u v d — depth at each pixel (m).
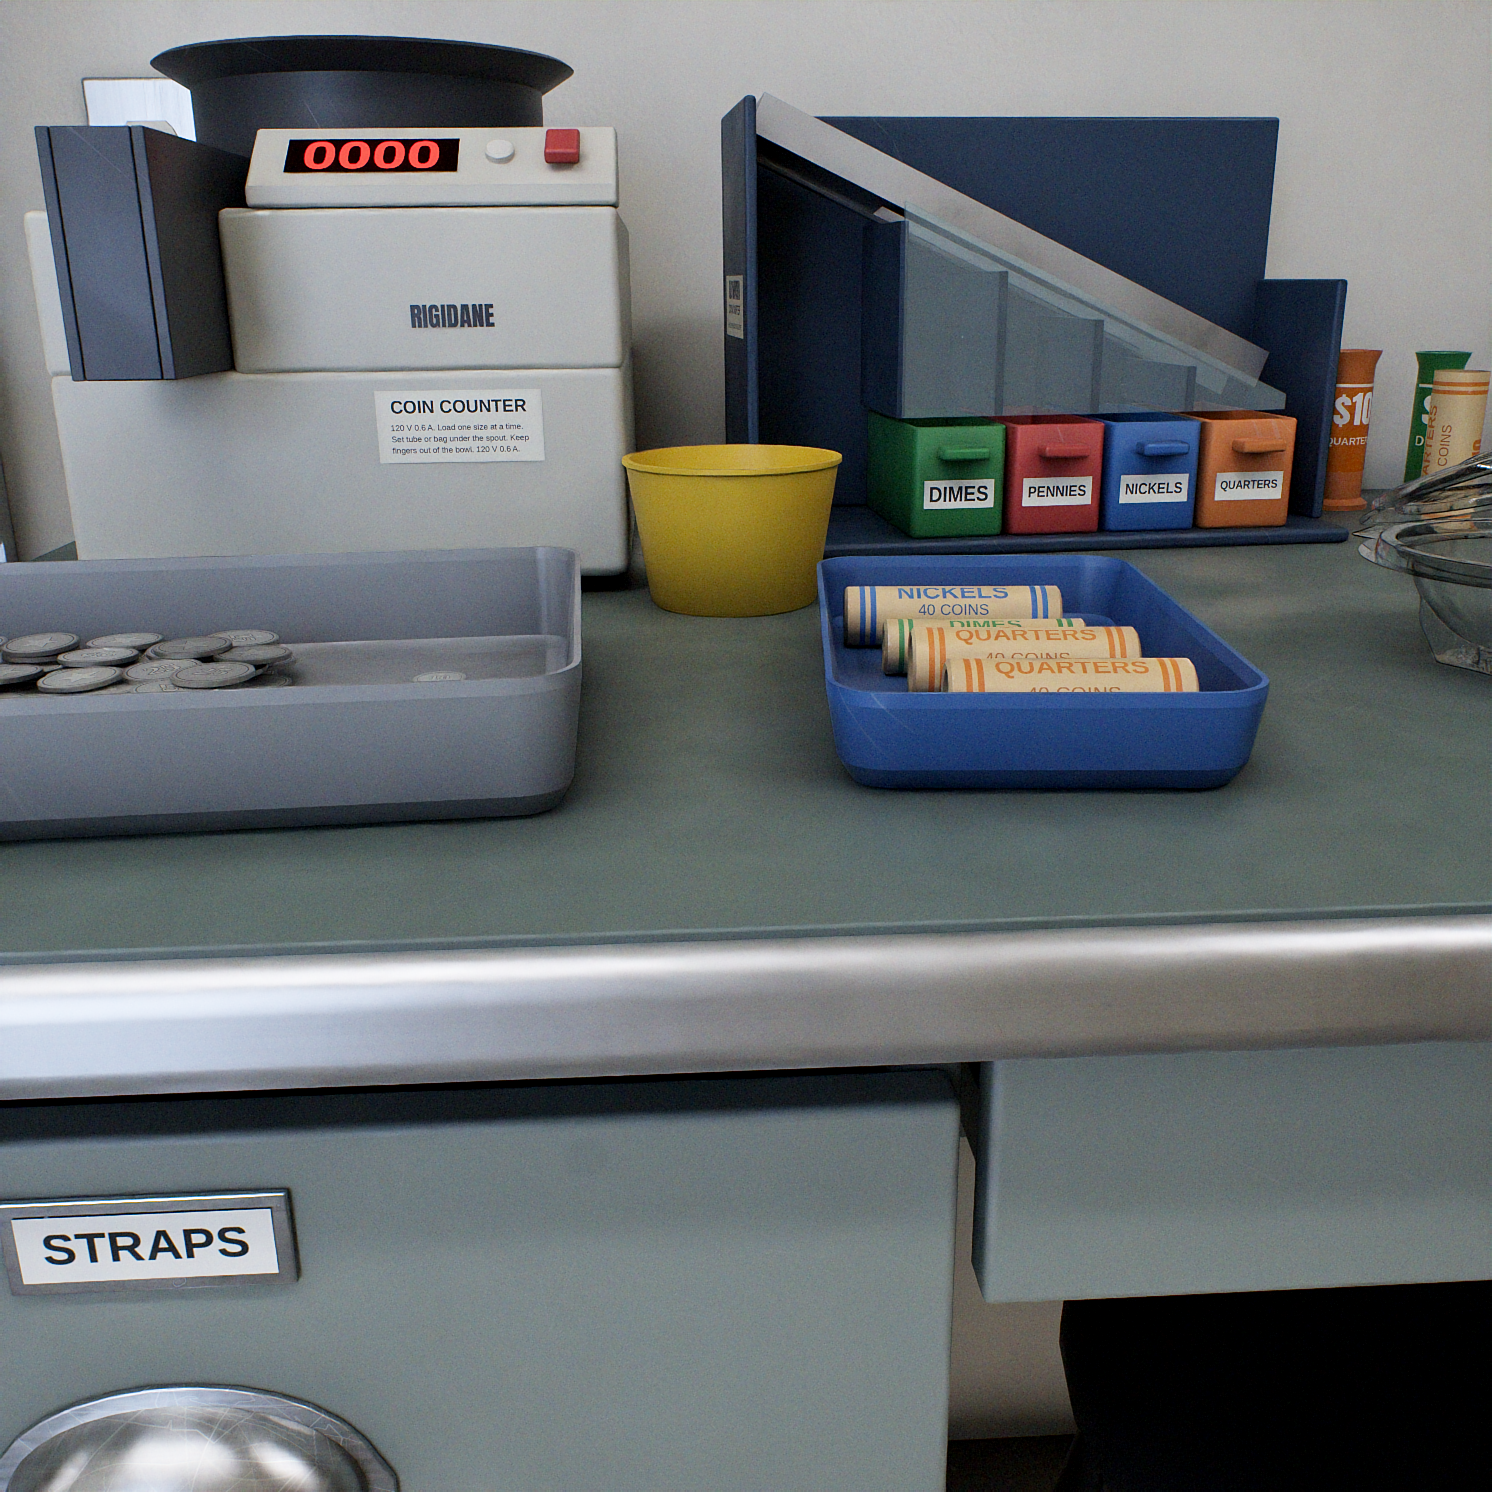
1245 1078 0.351
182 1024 0.303
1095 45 0.856
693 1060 0.314
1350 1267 0.370
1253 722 0.383
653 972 0.308
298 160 0.593
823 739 0.441
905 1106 0.349
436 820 0.378
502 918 0.319
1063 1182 0.357
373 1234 0.351
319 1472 0.358
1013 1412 1.166
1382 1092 0.354
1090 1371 0.613
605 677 0.512
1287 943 0.315
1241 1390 0.583
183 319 0.546
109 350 0.532
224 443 0.615
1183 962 0.313
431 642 0.536
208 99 0.648
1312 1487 0.539
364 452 0.619
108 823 0.363
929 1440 0.380
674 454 0.647
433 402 0.614
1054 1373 1.156
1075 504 0.733
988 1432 1.171
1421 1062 0.352
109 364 0.533
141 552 0.627
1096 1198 0.359
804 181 0.756
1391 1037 0.322
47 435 0.890
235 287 0.596
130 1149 0.340
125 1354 0.357
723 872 0.343
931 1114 0.349
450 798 0.369
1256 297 0.824
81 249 0.521
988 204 0.793
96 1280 0.347
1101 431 0.724
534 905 0.326
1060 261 0.753
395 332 0.605
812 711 0.469
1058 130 0.786
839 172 0.724
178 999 0.303
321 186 0.586
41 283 0.591
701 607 0.600
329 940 0.310
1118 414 0.832
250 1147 0.341
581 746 0.437
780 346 0.802
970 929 0.317
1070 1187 0.358
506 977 0.306
